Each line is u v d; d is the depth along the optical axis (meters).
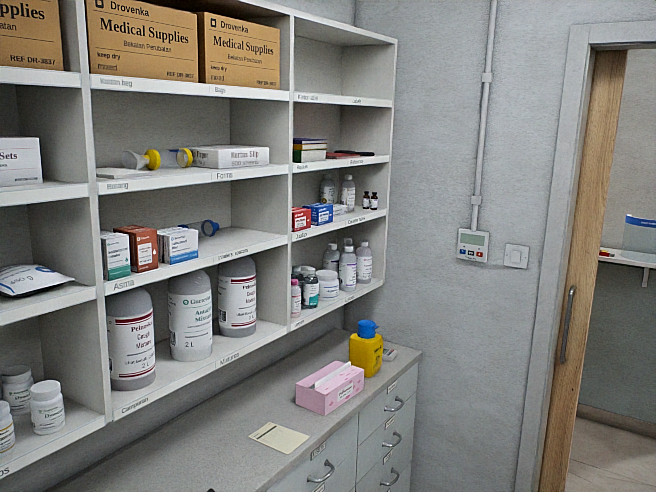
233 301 1.632
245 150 1.542
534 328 2.086
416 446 2.481
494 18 1.959
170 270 1.315
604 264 3.310
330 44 2.140
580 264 2.101
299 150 1.729
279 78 1.579
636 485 2.891
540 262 2.042
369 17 2.235
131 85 1.150
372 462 2.052
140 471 1.472
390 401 2.111
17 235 1.230
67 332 1.242
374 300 2.463
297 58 1.980
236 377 1.969
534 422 2.152
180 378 1.397
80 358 1.232
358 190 2.294
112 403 1.272
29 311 1.036
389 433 2.150
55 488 1.397
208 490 1.380
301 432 1.675
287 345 2.212
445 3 2.061
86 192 1.099
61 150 1.131
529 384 2.135
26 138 1.057
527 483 2.212
